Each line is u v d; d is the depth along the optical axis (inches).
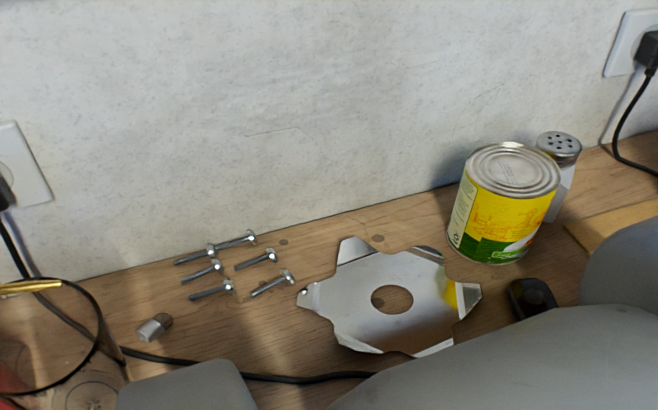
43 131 14.77
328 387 16.78
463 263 20.34
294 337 18.08
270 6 14.53
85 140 15.53
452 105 20.04
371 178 21.53
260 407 16.27
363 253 20.36
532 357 9.92
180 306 18.91
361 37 16.37
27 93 13.74
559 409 8.97
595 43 20.21
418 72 18.23
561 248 20.85
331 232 21.43
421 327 18.18
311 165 19.78
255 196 19.94
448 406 9.13
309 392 16.65
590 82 21.90
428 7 16.35
